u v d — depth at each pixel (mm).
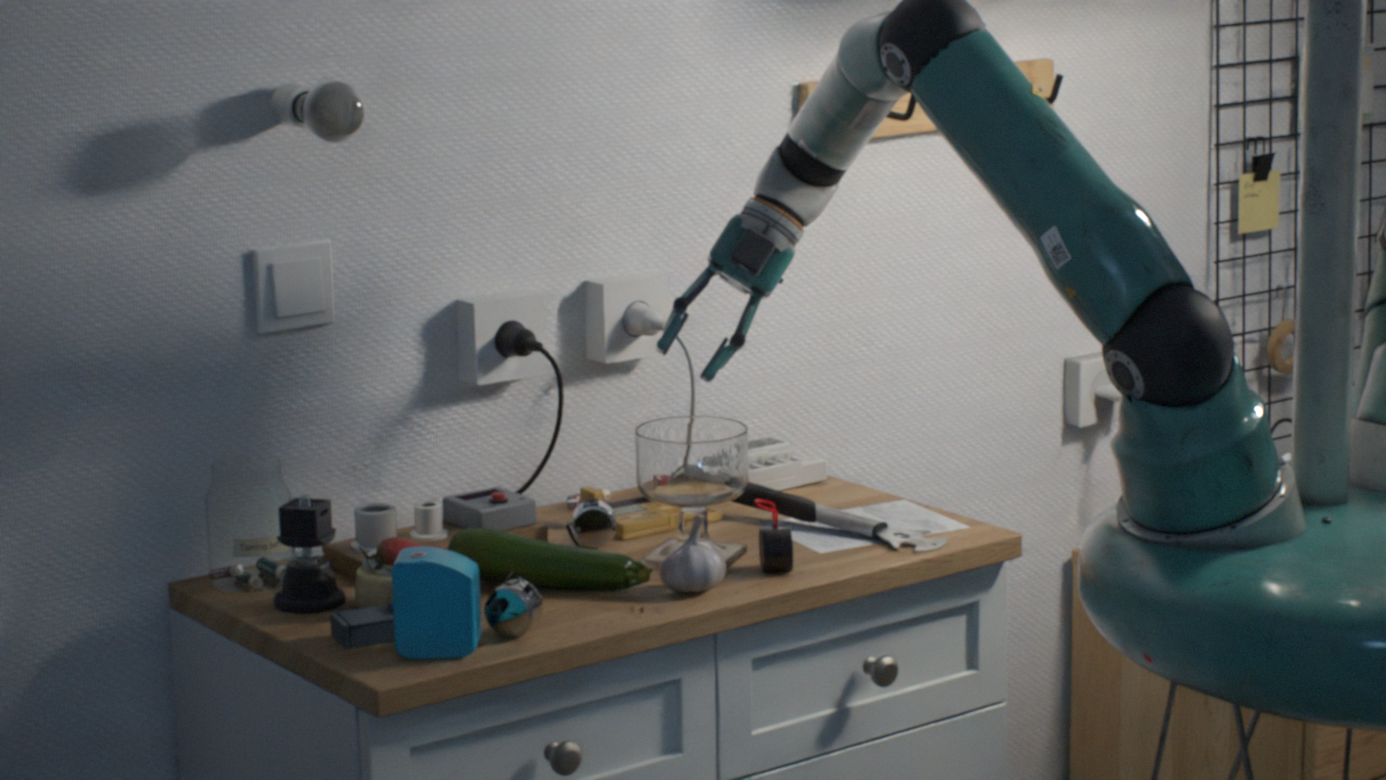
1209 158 3335
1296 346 2320
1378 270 2738
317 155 2570
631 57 2774
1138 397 2183
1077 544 3308
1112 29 3193
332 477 2642
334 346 2618
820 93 2423
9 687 2469
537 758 2363
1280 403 3498
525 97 2703
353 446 2650
